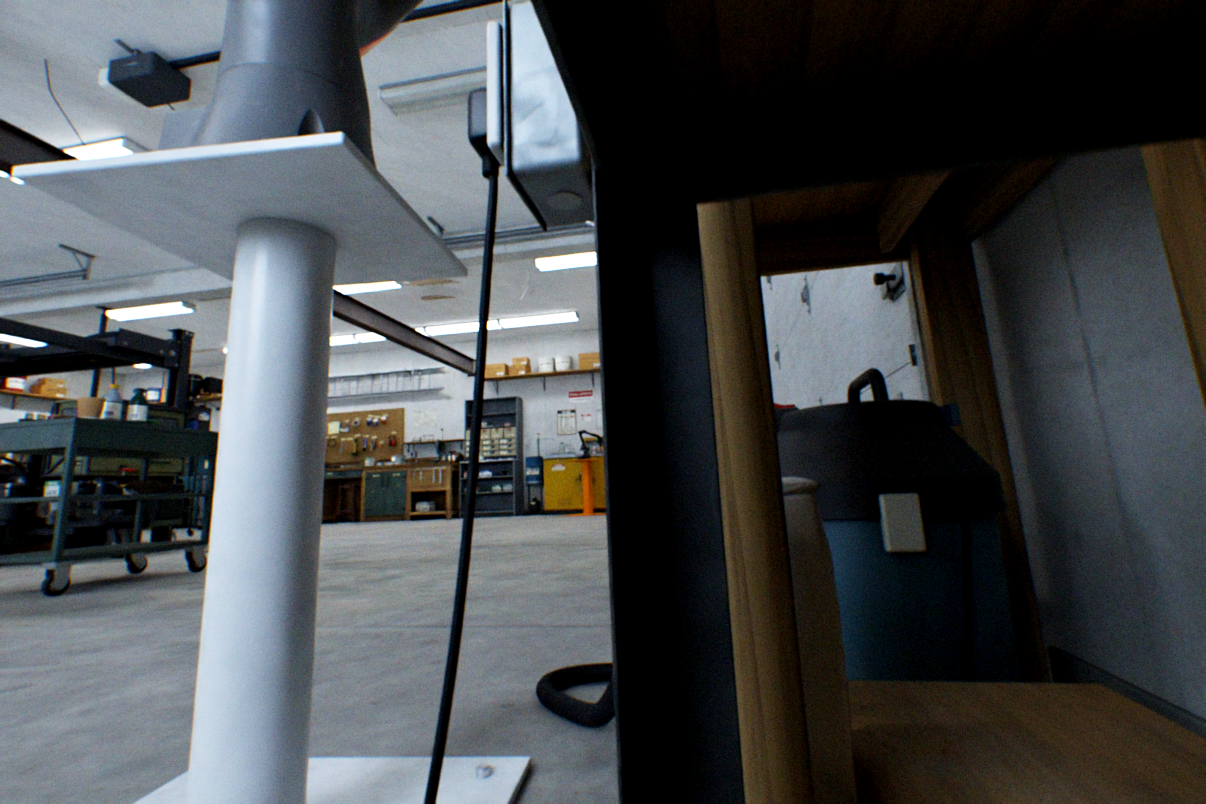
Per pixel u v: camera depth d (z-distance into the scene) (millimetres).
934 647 601
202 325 8495
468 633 1498
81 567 3763
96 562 4097
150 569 3453
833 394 2086
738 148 237
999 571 648
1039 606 914
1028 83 220
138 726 958
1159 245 617
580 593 2004
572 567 2690
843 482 644
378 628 1603
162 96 3464
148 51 3368
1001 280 949
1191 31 209
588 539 4163
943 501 619
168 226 641
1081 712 462
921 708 484
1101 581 757
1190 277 287
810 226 1077
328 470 9358
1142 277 644
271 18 637
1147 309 641
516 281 7297
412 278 826
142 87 3383
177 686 1163
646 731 207
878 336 1478
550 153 320
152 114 3907
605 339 203
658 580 216
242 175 549
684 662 209
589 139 191
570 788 696
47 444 2613
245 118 602
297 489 597
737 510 283
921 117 225
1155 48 213
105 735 925
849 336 1778
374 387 10202
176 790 709
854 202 1000
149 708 1042
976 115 221
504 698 1011
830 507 648
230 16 646
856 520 640
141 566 3273
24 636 1708
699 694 206
